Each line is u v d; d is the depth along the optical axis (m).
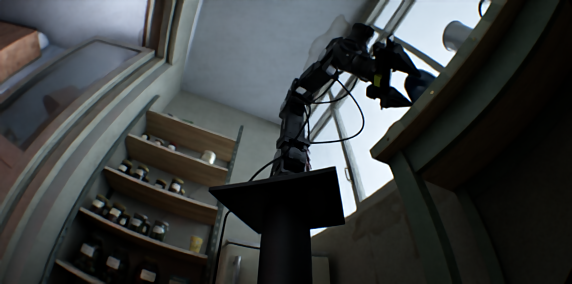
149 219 1.094
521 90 0.209
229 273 0.654
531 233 0.199
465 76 0.220
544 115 0.215
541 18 0.084
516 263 0.204
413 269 0.510
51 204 0.480
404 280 0.518
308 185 0.357
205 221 1.255
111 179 0.977
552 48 0.124
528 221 0.220
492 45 0.174
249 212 0.447
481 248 0.300
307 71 0.602
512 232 0.254
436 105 0.263
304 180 0.346
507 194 0.309
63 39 1.495
